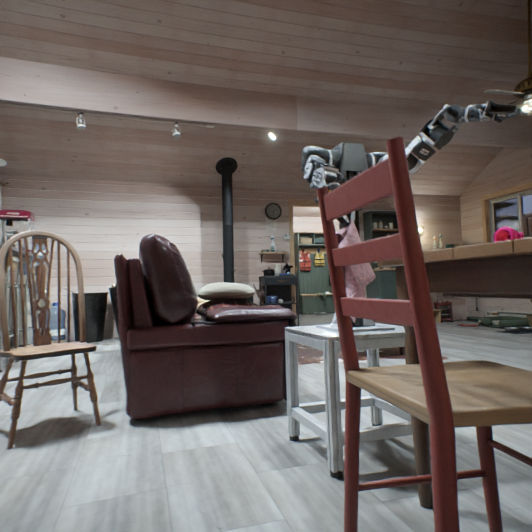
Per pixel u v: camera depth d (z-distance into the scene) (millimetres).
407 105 5829
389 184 751
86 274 5895
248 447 1747
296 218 10228
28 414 2363
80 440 1913
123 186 6122
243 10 4450
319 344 1550
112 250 6013
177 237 6280
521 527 1195
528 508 1290
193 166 6099
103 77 4748
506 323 5923
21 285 2219
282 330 2292
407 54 5191
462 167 7118
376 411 1936
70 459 1708
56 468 1632
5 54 4477
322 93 5431
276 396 2267
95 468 1610
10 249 2215
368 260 866
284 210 6793
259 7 4452
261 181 6585
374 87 5493
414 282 709
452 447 694
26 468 1652
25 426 2157
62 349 2063
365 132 5636
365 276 1183
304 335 1671
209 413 2227
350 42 4933
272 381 2261
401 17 4805
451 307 7161
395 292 6753
